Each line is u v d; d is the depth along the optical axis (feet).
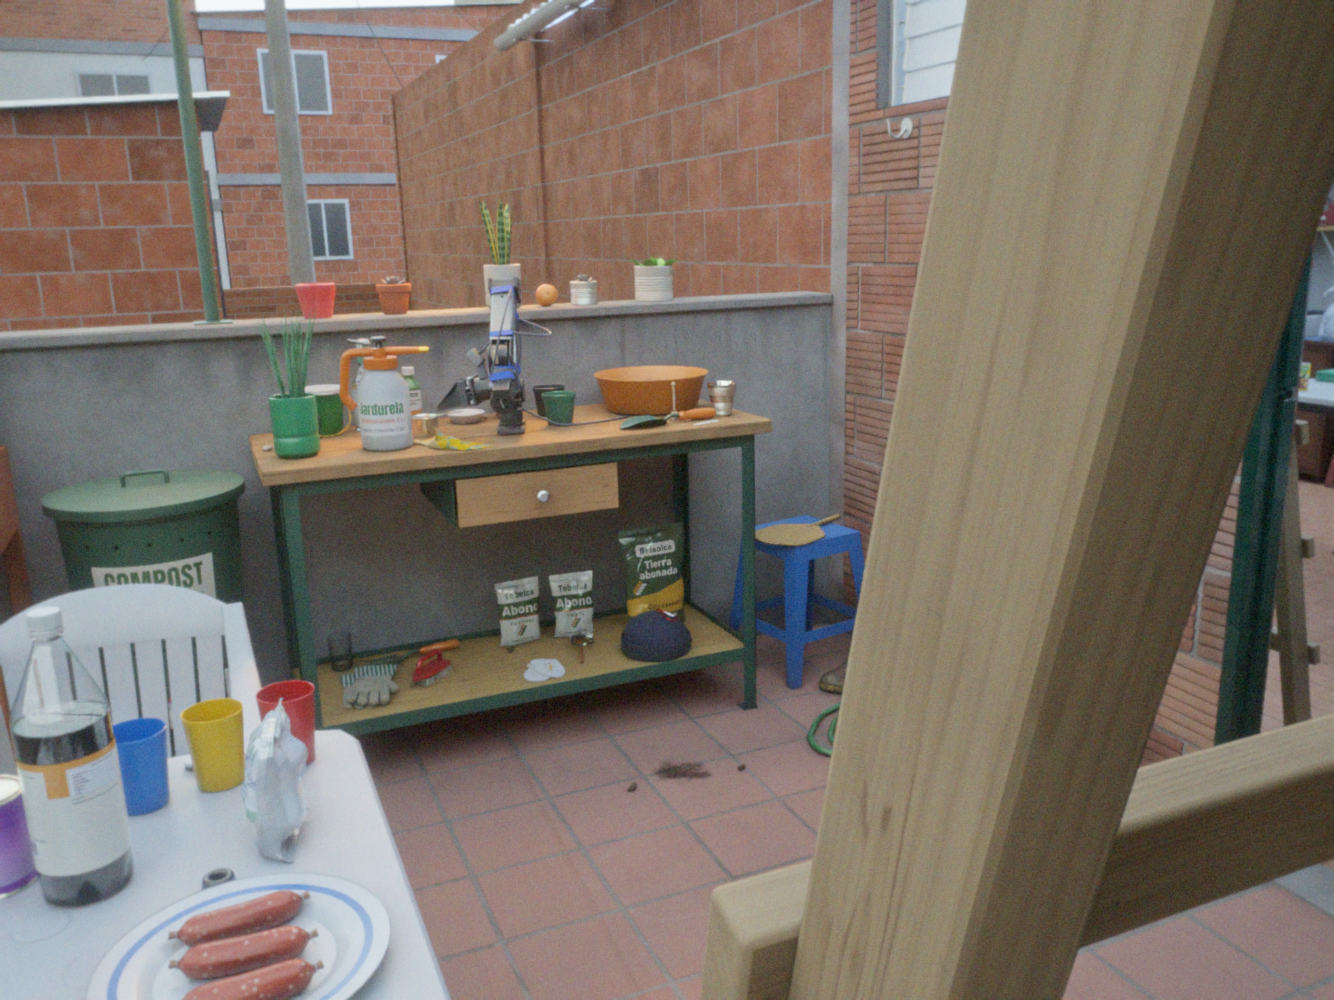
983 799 0.734
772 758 9.754
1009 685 0.698
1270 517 7.600
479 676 10.220
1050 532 0.649
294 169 37.328
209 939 3.491
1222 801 1.228
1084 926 0.833
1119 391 0.601
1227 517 7.756
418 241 33.219
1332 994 6.611
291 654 10.489
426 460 8.847
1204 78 0.532
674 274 16.120
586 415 10.577
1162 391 0.612
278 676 10.636
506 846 8.461
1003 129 0.651
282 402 8.666
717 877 7.977
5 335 9.200
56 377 9.353
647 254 16.968
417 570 10.975
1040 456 0.651
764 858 8.209
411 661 10.628
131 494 8.707
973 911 0.766
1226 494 0.676
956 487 0.727
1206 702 8.115
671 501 11.955
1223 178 0.562
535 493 9.373
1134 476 0.633
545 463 9.395
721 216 14.506
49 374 9.326
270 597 10.454
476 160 25.789
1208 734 8.131
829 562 12.930
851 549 11.474
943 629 0.756
